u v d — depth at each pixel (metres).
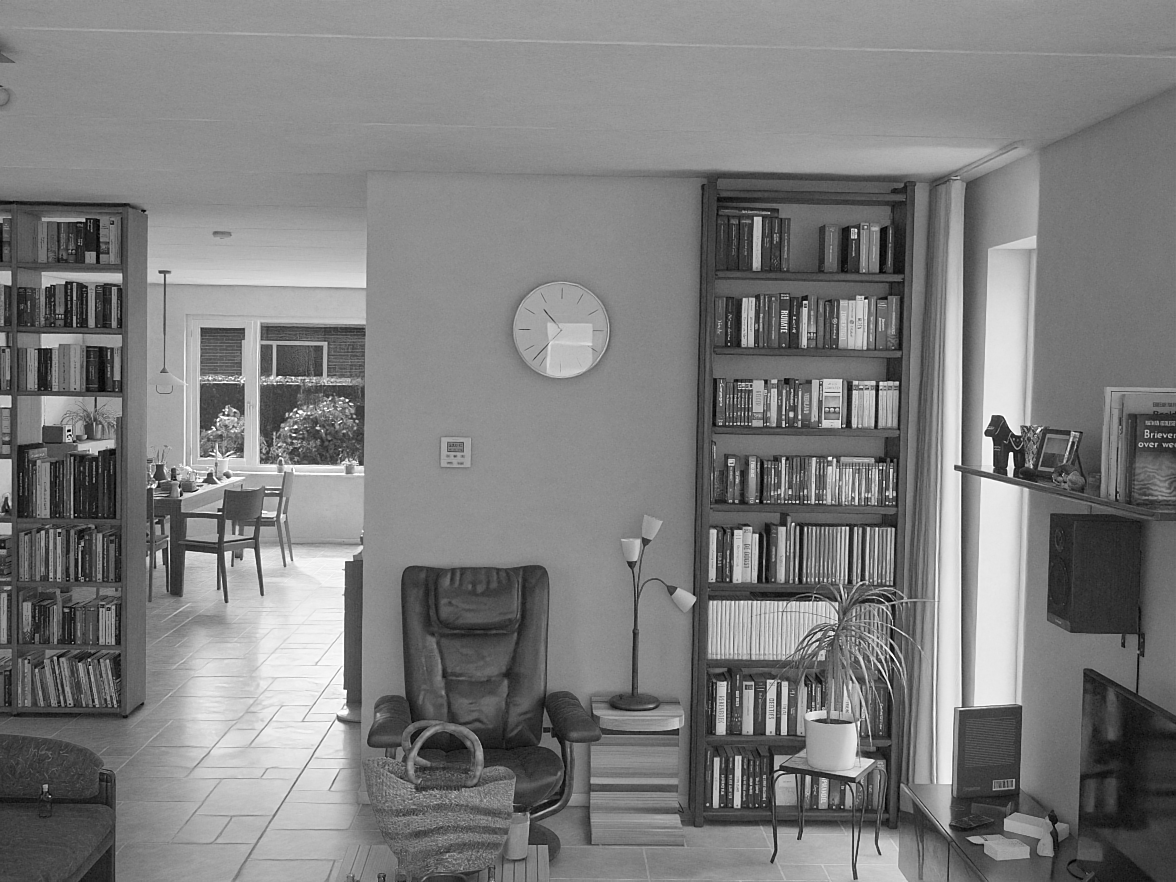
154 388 13.939
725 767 5.540
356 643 7.408
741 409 5.444
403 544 5.679
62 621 6.987
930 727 5.357
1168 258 3.753
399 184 5.613
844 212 5.668
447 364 5.651
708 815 5.493
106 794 4.457
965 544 5.560
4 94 3.513
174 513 10.759
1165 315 3.766
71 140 4.975
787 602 5.485
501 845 3.889
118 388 6.943
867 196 5.400
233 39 3.382
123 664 6.988
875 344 5.469
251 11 3.110
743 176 5.572
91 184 6.202
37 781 4.357
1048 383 4.653
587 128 4.551
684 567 5.715
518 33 3.268
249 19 3.183
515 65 3.613
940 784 4.797
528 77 3.759
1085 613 3.833
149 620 9.690
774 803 5.070
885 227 5.471
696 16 3.082
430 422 5.659
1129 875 3.493
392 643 5.696
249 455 14.065
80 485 6.958
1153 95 3.844
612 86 3.857
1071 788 4.386
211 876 4.874
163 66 3.704
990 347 5.347
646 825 5.381
